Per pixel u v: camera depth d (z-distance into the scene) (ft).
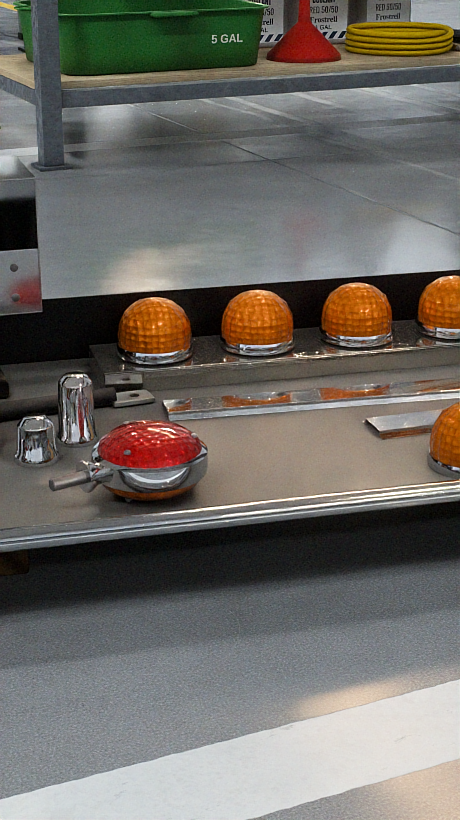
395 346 5.768
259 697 4.036
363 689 4.075
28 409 5.235
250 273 8.302
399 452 4.954
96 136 12.613
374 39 12.695
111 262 8.538
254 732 3.872
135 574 4.743
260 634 4.369
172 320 5.531
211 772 3.700
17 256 5.193
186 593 4.618
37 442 4.805
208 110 13.987
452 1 25.776
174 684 4.101
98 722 3.918
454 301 5.803
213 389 5.558
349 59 12.494
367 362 5.729
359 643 4.318
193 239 9.072
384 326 5.758
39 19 10.784
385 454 4.937
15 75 11.615
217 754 3.775
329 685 4.095
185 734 3.863
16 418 5.264
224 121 13.369
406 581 4.696
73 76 11.461
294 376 5.669
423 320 5.897
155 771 3.704
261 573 4.750
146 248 8.855
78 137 12.566
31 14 10.899
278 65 12.108
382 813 3.538
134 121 13.372
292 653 4.263
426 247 8.876
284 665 4.199
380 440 5.058
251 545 4.947
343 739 3.840
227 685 4.096
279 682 4.111
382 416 5.208
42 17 10.789
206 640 4.336
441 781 3.663
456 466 4.732
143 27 11.496
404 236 9.144
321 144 12.237
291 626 4.416
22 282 5.232
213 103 14.411
